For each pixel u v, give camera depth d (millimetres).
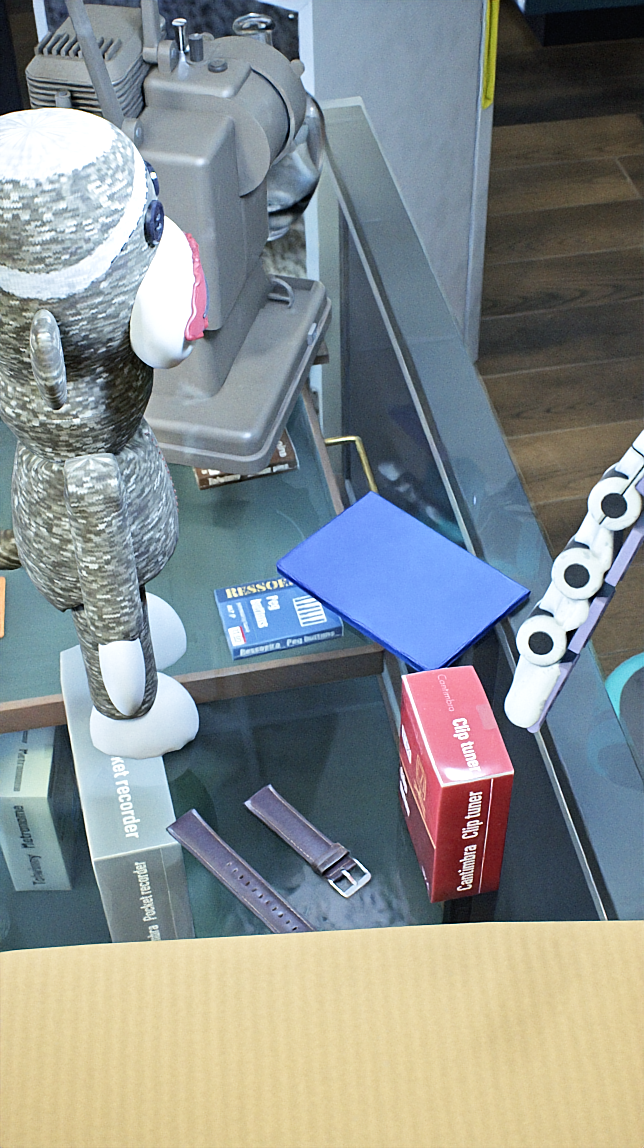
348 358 1607
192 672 1251
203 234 957
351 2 1819
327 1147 555
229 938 616
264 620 1267
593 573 435
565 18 3359
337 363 2194
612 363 2614
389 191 1308
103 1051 583
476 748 752
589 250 2847
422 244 2252
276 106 974
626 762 888
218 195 953
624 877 834
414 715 769
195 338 693
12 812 1290
